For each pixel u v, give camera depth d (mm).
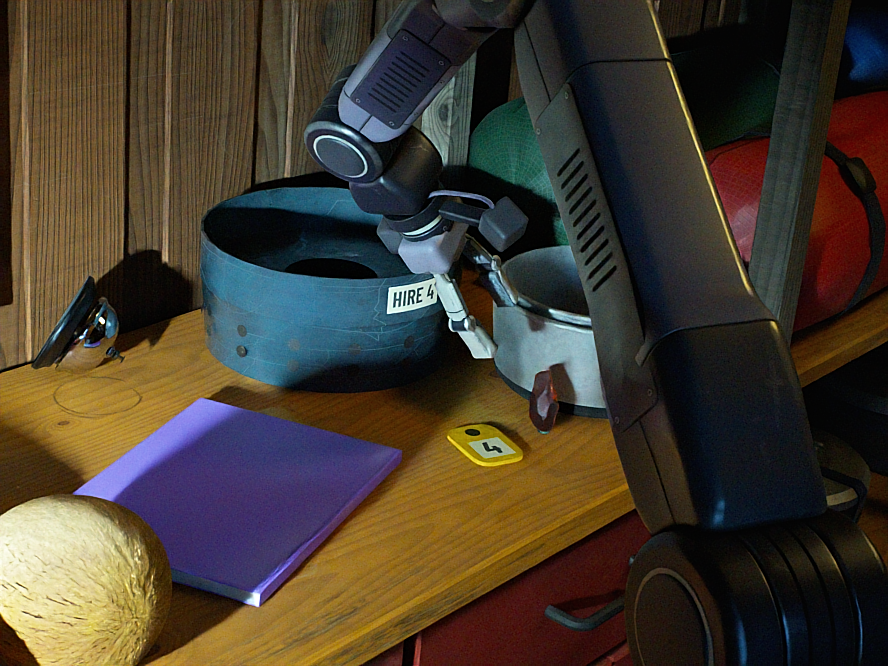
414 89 1065
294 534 1176
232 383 1407
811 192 1471
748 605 755
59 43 1347
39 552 962
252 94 1526
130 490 1211
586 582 1348
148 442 1278
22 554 966
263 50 1526
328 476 1254
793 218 1464
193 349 1461
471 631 1239
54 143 1374
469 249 1270
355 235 1563
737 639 750
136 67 1421
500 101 1807
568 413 1406
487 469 1309
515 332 1400
